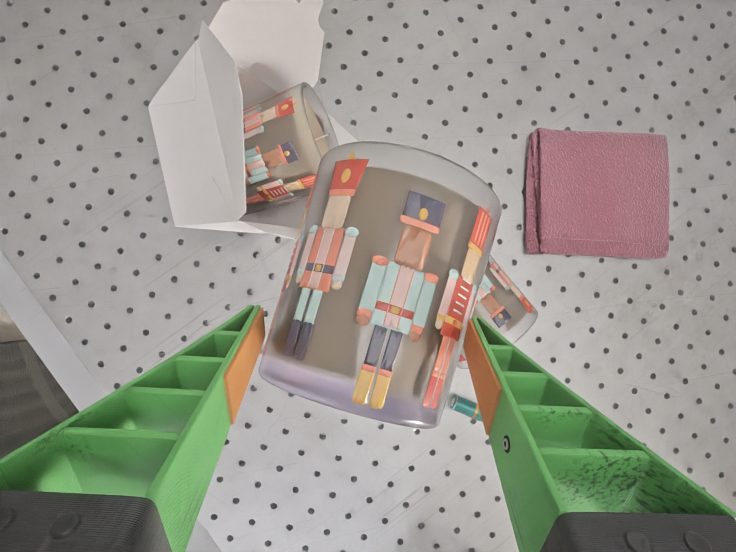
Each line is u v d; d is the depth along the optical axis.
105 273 0.372
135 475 0.094
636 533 0.074
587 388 0.399
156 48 0.380
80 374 0.372
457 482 0.389
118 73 0.377
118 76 0.377
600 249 0.392
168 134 0.280
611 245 0.392
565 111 0.404
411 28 0.396
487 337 0.145
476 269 0.153
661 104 0.411
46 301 0.368
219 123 0.248
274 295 0.382
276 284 0.382
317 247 0.145
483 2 0.401
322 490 0.380
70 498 0.073
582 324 0.400
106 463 0.092
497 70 0.400
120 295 0.373
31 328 0.370
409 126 0.393
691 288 0.409
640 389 0.403
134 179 0.383
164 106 0.279
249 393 0.378
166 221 0.386
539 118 0.402
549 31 0.405
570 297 0.400
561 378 0.398
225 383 0.111
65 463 0.091
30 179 0.370
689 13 0.415
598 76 0.407
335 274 0.138
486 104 0.399
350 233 0.139
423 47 0.397
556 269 0.400
